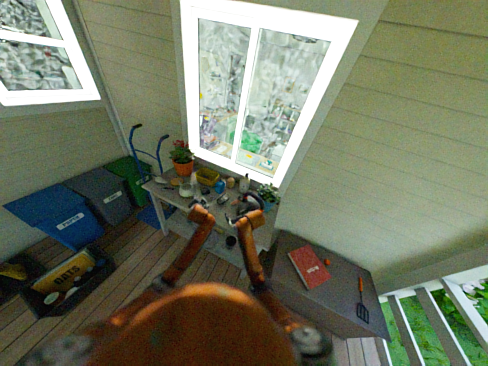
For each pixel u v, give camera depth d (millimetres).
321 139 940
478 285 1424
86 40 1217
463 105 643
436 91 651
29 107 1087
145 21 962
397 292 1234
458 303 883
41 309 1025
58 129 1269
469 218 866
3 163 1079
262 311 298
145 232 1709
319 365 268
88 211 1353
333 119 857
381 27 616
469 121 663
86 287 1163
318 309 1183
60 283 1190
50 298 1088
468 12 525
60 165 1365
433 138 739
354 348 1285
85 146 1482
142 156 1856
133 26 1008
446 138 722
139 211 1903
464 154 727
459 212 870
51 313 1003
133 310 399
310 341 302
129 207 1774
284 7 688
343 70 727
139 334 235
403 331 1104
